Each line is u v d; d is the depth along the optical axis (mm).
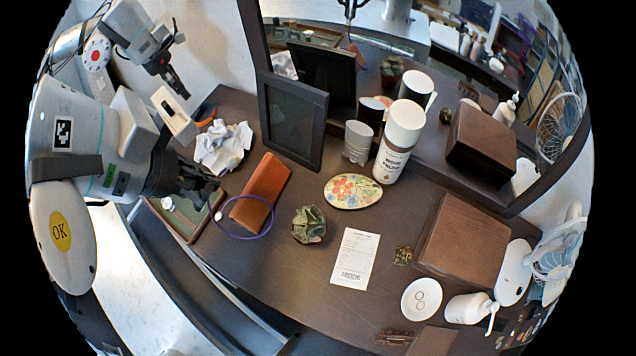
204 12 533
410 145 409
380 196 527
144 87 1410
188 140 236
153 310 454
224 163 620
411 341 352
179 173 292
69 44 241
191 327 442
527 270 350
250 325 1081
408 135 382
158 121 236
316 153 539
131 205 1470
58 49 200
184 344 411
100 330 822
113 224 584
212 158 611
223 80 795
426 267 412
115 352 700
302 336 1042
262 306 1139
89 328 743
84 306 908
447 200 439
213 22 557
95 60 309
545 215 400
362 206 522
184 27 628
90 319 844
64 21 740
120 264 517
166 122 226
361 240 507
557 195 321
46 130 72
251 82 723
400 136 391
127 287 480
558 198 321
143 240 1335
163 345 397
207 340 426
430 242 403
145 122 187
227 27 554
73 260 80
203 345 417
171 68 497
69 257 76
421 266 423
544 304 259
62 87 94
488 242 380
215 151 606
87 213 117
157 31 382
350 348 984
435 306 395
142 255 548
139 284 491
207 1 491
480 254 371
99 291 450
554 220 371
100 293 446
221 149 625
